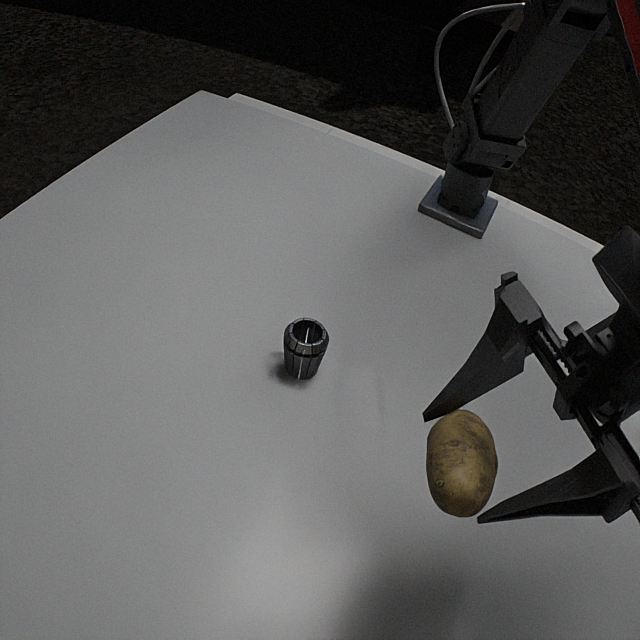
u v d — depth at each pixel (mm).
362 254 695
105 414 523
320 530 465
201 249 680
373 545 458
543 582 438
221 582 430
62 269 643
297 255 685
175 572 432
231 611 415
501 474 508
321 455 512
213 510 470
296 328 556
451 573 443
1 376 540
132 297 621
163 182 764
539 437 537
